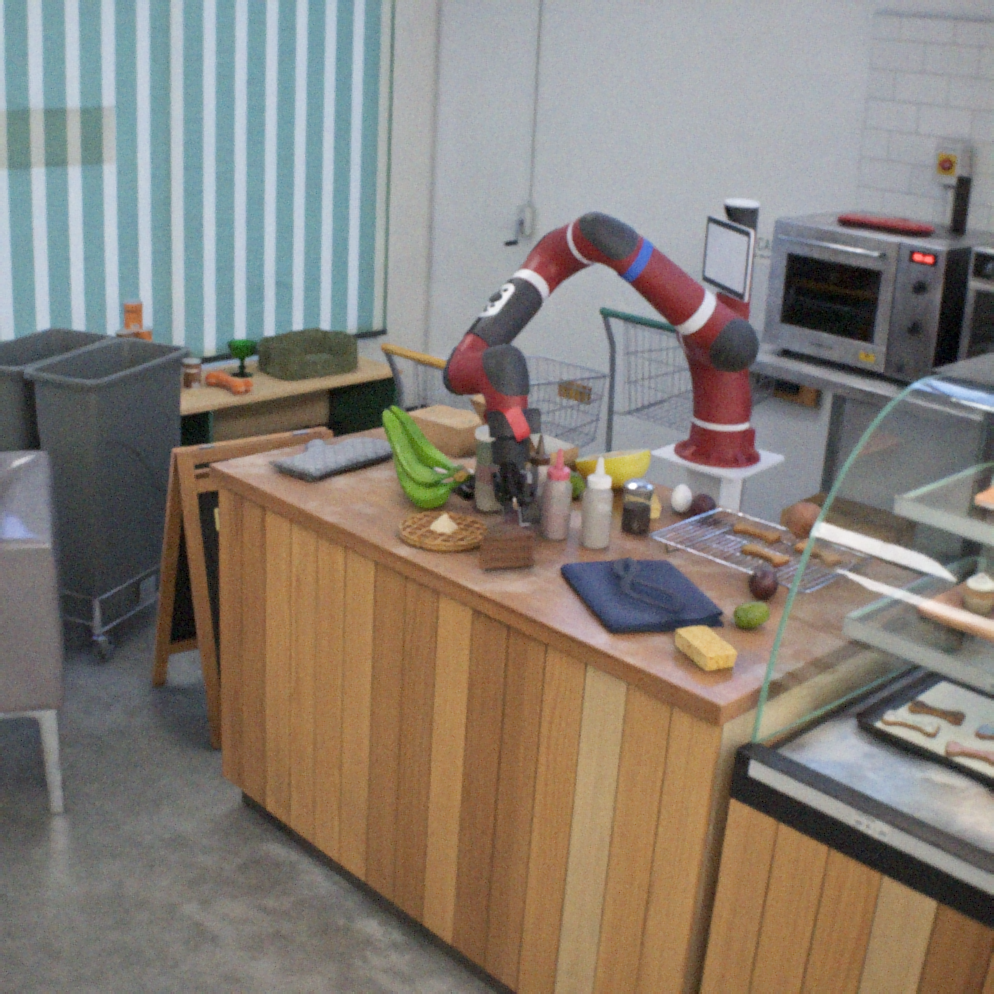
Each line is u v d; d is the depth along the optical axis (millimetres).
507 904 2576
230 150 5480
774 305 4259
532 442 2975
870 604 2224
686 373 5331
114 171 5162
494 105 5872
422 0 5951
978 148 4232
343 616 2824
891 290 3932
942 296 3823
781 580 2539
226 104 5411
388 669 2738
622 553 2647
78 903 2959
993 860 1786
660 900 2262
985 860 1786
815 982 2032
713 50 4960
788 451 5023
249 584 3084
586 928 2416
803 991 2052
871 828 1904
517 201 5869
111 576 4066
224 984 2726
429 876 2753
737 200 3079
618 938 2355
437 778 2676
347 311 6085
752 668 2183
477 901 2646
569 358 5797
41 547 3077
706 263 3237
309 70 5631
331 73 5707
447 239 6249
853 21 4499
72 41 4912
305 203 5789
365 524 2752
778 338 4269
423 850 2753
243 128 5493
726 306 3133
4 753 3557
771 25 4750
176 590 3817
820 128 4678
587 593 2418
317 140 5748
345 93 5780
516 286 2884
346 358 5660
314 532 2852
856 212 4450
